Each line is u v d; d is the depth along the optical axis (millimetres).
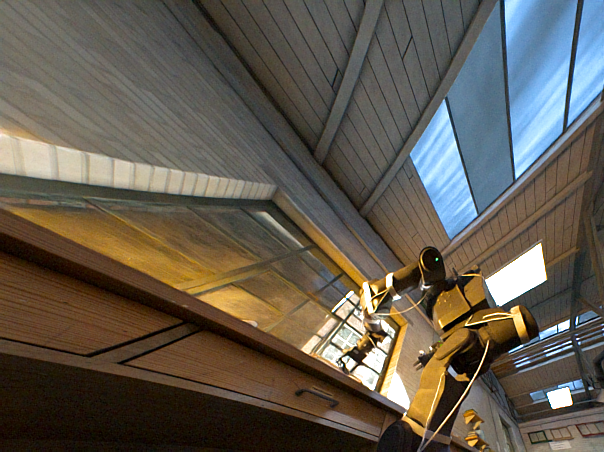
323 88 2038
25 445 595
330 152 2303
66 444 618
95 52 1119
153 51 1337
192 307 437
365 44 1851
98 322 383
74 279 391
